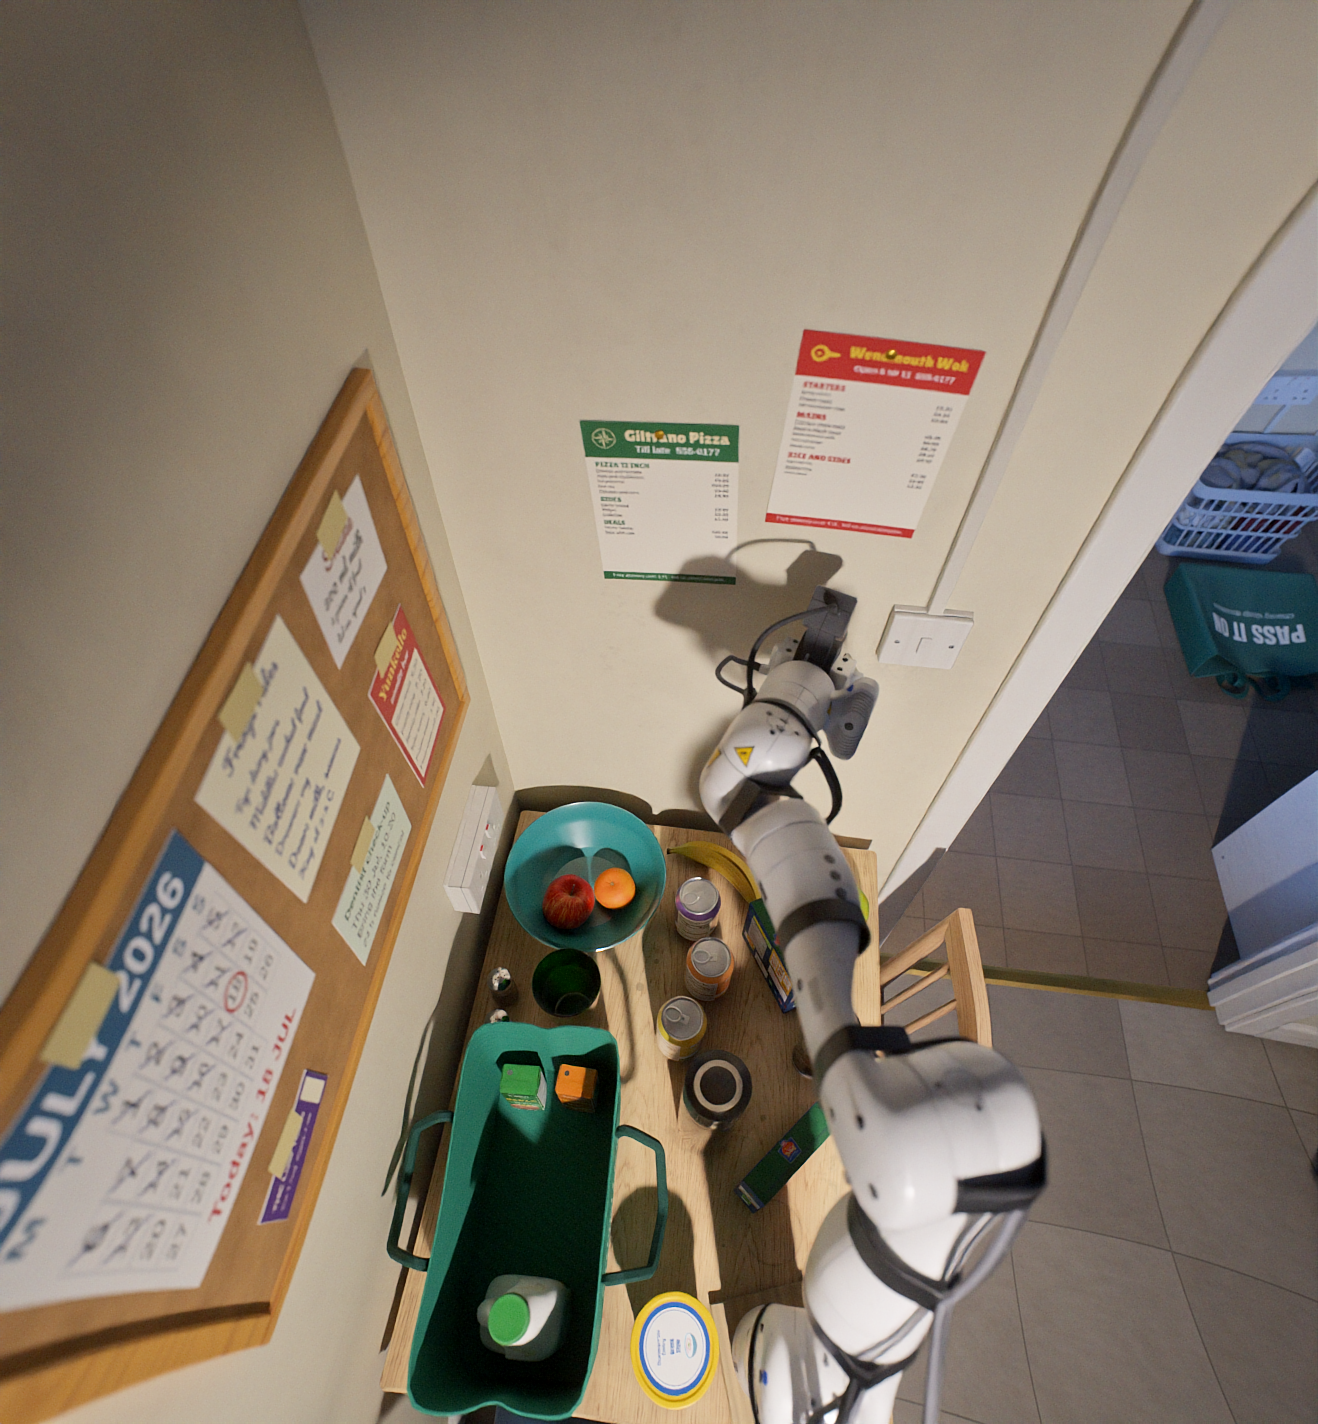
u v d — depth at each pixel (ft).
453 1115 3.114
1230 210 1.949
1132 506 2.565
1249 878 6.677
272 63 1.768
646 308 2.293
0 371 1.198
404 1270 3.607
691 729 3.967
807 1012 1.855
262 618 1.860
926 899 6.941
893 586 3.036
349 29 1.872
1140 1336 5.405
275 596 1.904
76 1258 1.533
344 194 2.079
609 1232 3.458
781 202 2.027
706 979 3.794
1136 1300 5.487
